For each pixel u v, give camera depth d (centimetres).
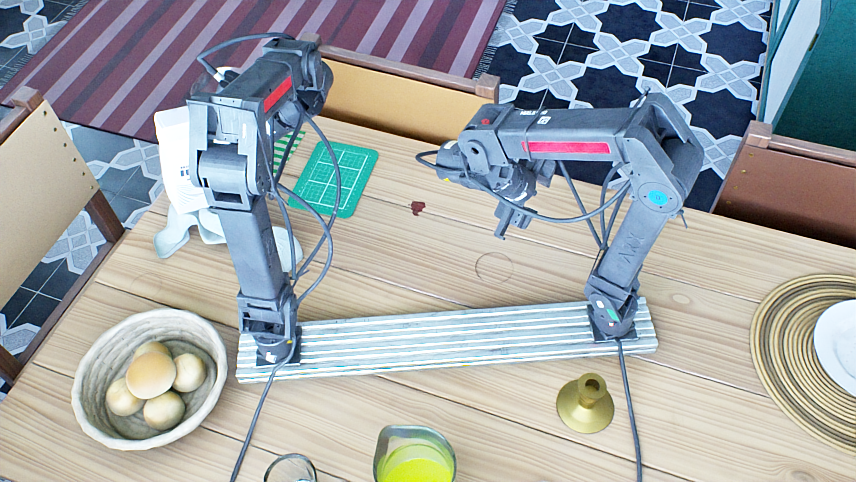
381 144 146.1
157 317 117.0
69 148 149.5
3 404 114.6
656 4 293.0
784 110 197.7
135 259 130.8
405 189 138.8
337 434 110.0
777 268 125.5
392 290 125.2
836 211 132.1
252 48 283.0
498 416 111.4
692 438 108.0
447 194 137.7
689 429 108.8
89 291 127.0
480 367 115.9
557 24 287.2
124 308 124.7
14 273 143.7
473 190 138.1
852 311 117.5
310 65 104.7
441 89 139.1
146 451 109.3
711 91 261.7
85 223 233.6
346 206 136.3
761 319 119.2
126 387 110.1
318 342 116.2
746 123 251.5
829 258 126.4
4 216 137.7
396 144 146.0
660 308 121.5
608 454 107.0
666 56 273.8
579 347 114.2
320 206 136.5
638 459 105.6
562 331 116.0
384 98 147.1
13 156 136.2
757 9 289.1
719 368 114.7
